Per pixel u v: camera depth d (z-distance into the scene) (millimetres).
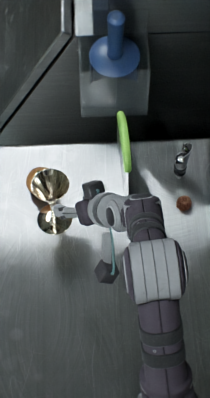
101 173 1244
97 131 1491
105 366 1063
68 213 992
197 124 1486
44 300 1118
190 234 1181
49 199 1142
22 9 1476
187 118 1467
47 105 1411
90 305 1114
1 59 1519
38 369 1060
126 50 1188
